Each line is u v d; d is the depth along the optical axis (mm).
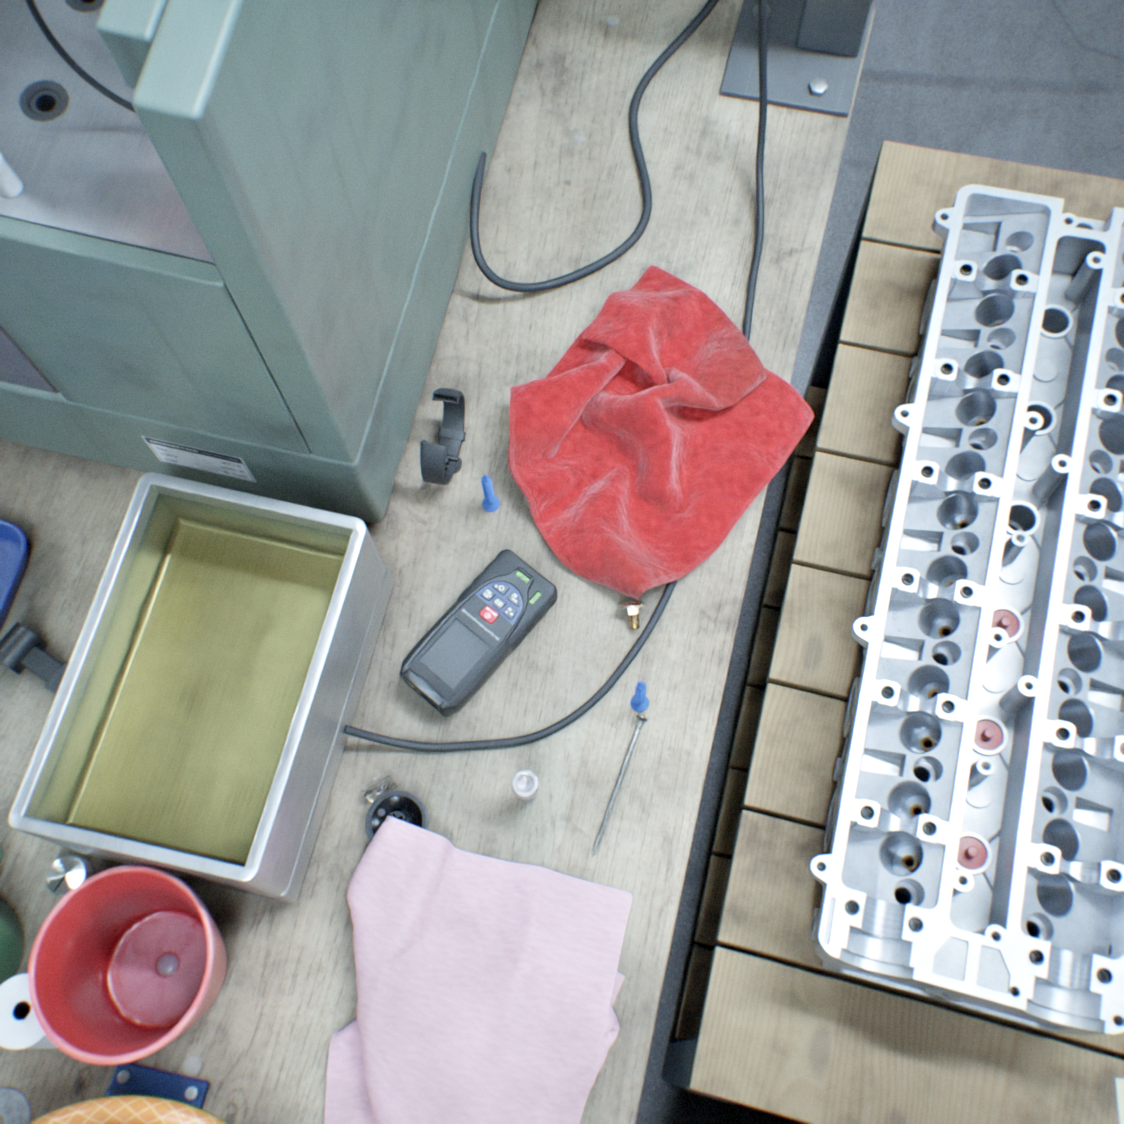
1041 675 1121
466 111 1036
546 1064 926
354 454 935
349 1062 944
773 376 1094
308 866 988
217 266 718
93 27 789
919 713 1137
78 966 928
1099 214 1386
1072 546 1167
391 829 964
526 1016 938
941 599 1161
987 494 1170
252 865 856
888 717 1144
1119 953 1063
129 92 776
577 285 1130
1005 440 1196
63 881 973
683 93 1184
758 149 1129
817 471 1309
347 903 980
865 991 1163
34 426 1030
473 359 1111
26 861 995
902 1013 1157
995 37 2239
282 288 733
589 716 1017
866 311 1361
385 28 812
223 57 608
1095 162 2163
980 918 1119
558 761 1007
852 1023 1156
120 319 810
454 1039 930
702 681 1023
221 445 970
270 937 974
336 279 817
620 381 1098
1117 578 1192
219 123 616
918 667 1151
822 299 2104
